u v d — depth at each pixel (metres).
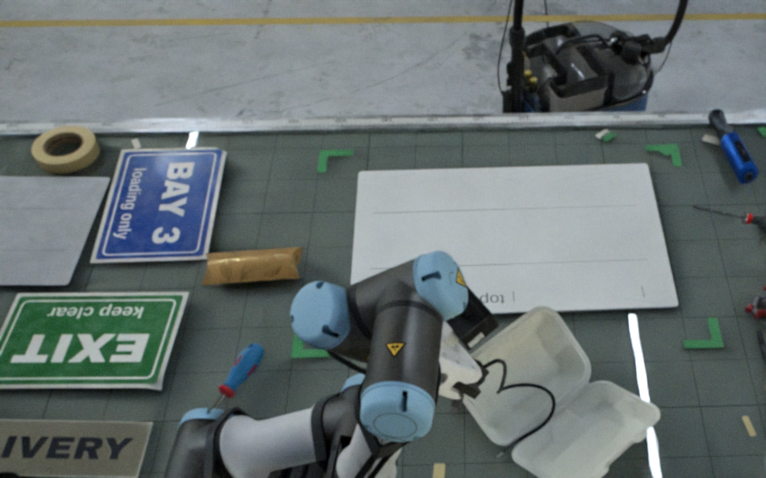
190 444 0.941
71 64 3.258
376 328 0.685
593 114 1.681
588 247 1.463
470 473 1.223
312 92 3.182
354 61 3.297
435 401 0.710
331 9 3.500
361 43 3.366
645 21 3.484
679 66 3.310
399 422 0.651
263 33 3.395
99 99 3.138
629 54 2.688
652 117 1.678
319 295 0.723
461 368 0.879
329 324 0.716
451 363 0.863
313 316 0.724
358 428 0.730
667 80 3.257
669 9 3.537
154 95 3.157
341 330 0.726
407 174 1.563
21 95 3.145
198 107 3.120
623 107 2.758
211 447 0.924
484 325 0.869
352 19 3.460
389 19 3.464
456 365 0.870
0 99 3.130
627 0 3.571
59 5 3.486
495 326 0.885
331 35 3.394
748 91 3.225
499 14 3.497
